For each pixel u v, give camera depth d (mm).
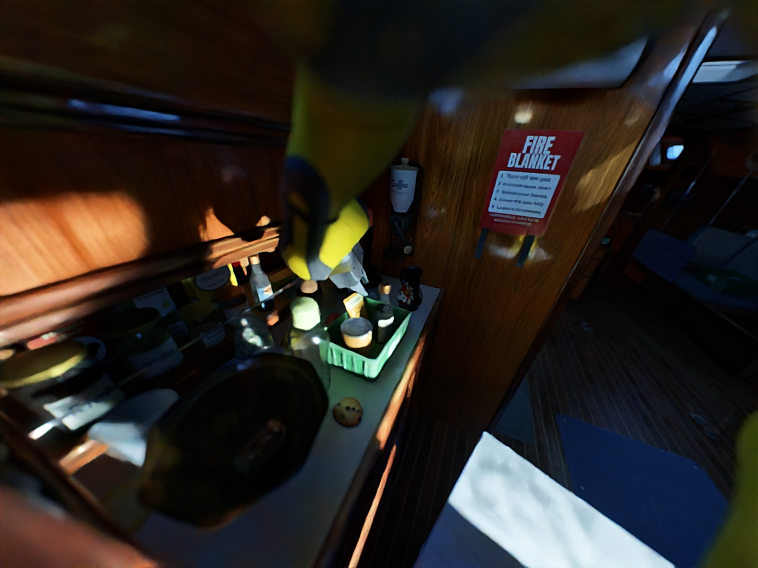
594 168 636
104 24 229
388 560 915
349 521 336
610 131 593
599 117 589
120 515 329
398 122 189
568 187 676
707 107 55
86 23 221
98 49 236
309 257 344
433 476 1167
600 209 671
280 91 419
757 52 52
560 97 599
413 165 797
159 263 399
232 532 329
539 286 834
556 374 1795
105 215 347
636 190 4033
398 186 761
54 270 317
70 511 182
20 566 114
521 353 987
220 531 330
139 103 339
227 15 295
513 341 975
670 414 1553
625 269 3478
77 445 369
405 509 1051
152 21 251
